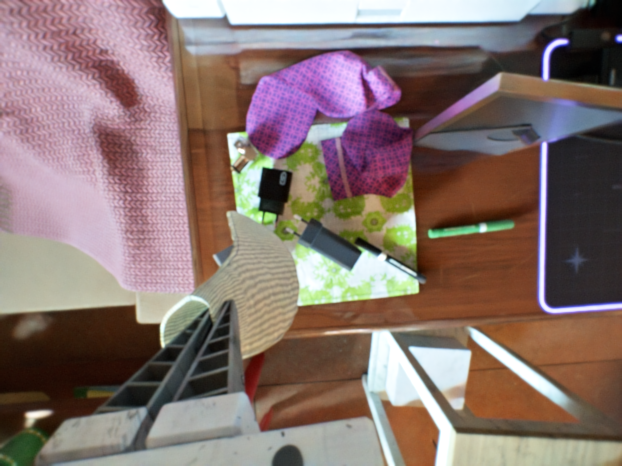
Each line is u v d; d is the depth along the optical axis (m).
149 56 0.417
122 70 0.452
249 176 0.393
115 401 0.089
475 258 0.418
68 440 0.073
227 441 0.059
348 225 0.405
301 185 0.397
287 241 0.404
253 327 0.174
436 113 0.395
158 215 0.530
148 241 0.533
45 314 1.170
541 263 0.417
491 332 1.239
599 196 0.410
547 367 1.264
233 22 0.366
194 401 0.078
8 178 0.657
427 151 0.400
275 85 0.380
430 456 1.292
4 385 1.072
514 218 0.413
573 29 0.389
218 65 0.379
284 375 1.230
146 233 0.531
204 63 0.378
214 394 0.083
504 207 0.411
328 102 0.384
